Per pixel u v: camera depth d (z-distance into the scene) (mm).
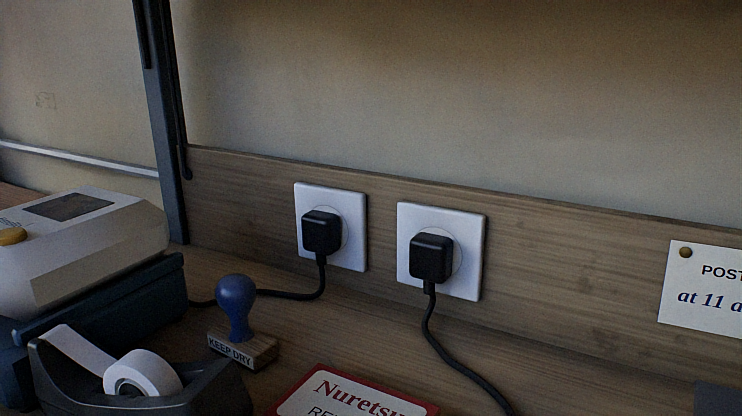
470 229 467
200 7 627
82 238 419
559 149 470
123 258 443
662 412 391
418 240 472
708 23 385
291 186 568
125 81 739
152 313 479
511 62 467
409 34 506
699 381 359
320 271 556
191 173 643
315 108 589
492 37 468
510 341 479
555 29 440
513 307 480
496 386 423
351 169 533
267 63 603
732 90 391
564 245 437
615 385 420
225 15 612
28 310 386
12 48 860
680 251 391
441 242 464
